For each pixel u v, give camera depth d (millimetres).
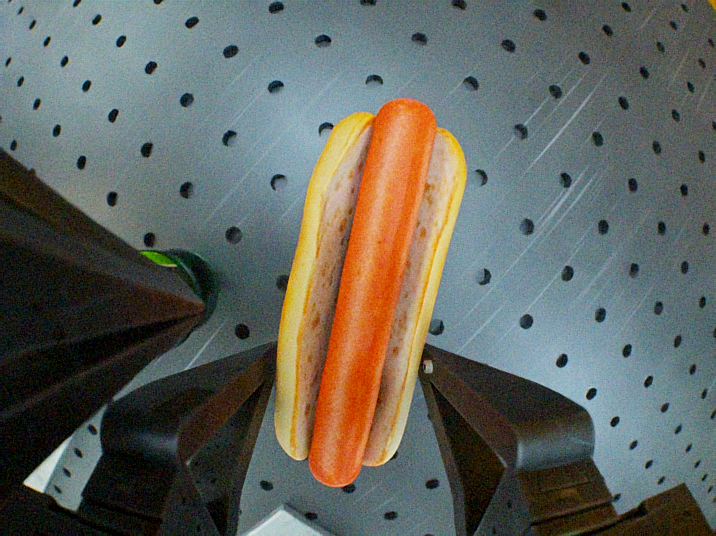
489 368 105
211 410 82
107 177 275
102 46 262
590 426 66
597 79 257
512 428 68
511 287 278
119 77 266
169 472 64
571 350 283
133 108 269
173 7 258
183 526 62
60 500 320
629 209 268
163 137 271
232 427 108
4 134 272
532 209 271
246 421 111
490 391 88
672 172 263
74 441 306
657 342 280
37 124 271
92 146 273
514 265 276
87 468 310
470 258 276
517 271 277
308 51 262
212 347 289
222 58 263
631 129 260
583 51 254
